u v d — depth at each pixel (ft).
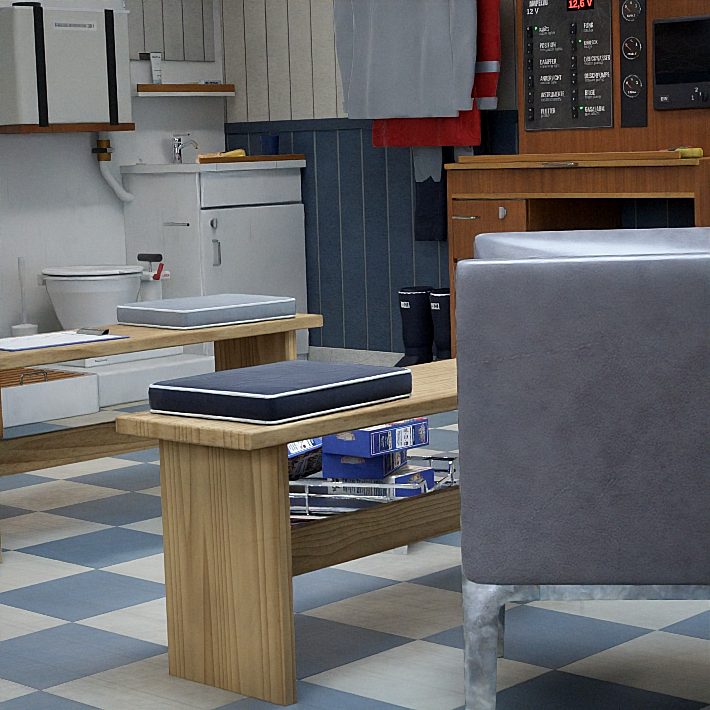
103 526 13.887
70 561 12.737
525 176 18.351
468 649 7.841
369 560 12.479
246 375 9.705
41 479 15.971
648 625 10.612
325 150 22.615
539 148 19.739
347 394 9.498
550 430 7.635
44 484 15.724
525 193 18.377
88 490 15.386
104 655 10.341
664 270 7.516
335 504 13.056
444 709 9.167
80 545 13.244
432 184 21.085
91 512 14.445
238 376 9.681
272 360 14.874
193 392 9.401
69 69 21.137
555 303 7.576
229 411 9.238
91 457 13.815
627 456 7.609
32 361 12.757
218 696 9.502
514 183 18.457
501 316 7.610
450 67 19.736
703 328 7.516
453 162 20.785
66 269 20.897
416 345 20.890
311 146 22.772
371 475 12.952
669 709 9.055
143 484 15.578
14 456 13.285
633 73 18.776
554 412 7.624
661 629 10.509
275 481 9.162
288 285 22.803
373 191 22.128
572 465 7.642
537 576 7.731
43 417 19.358
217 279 21.909
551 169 18.117
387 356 22.229
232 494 9.398
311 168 22.813
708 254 7.526
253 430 8.957
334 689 9.557
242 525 9.370
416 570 12.145
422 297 20.786
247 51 23.382
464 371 7.667
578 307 7.566
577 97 19.294
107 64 21.535
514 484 7.686
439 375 10.821
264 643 9.351
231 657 9.541
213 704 9.368
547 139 19.652
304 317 14.745
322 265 22.865
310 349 23.140
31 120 20.782
